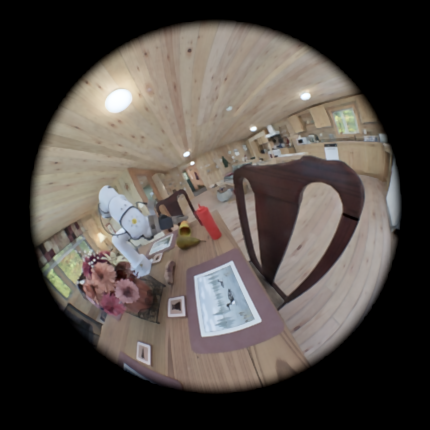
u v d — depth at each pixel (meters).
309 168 0.096
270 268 0.302
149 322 0.110
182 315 0.147
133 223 0.202
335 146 0.803
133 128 0.687
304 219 0.989
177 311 0.161
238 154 5.591
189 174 7.921
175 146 2.271
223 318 0.126
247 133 3.891
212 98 0.846
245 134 4.009
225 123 2.042
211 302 0.181
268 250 0.290
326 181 0.073
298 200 0.144
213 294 0.204
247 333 0.071
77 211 0.621
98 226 1.558
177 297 0.213
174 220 0.310
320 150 1.394
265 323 0.079
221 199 2.951
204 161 5.324
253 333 0.067
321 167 0.074
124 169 1.488
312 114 0.918
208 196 4.491
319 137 1.341
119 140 0.670
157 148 1.758
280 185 0.176
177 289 0.254
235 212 2.139
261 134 2.019
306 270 0.491
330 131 0.803
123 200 0.208
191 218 2.991
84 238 0.861
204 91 0.642
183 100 0.702
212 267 0.303
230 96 0.864
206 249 0.412
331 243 0.070
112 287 0.086
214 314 0.143
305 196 1.336
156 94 0.398
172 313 0.154
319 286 0.275
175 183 5.292
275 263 0.259
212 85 0.549
